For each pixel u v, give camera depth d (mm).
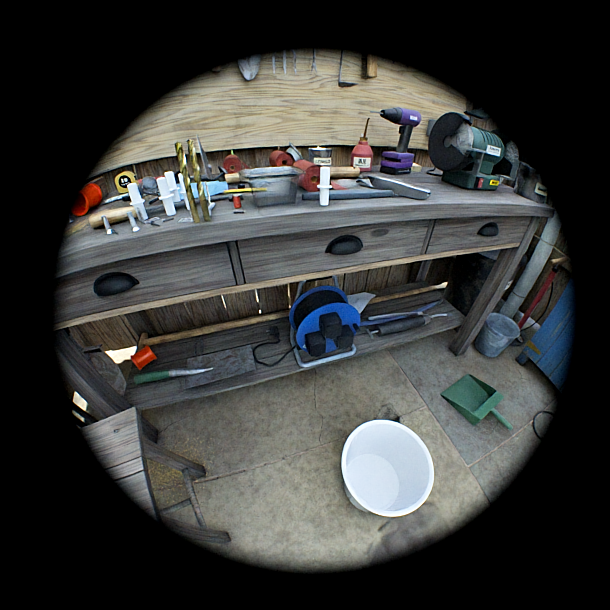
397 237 607
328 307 833
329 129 842
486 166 669
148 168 775
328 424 987
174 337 1064
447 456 868
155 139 681
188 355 1017
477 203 563
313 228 472
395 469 832
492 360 1240
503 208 603
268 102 725
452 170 652
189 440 914
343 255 589
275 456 883
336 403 1062
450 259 1639
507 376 1152
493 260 1142
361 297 1328
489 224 681
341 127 849
